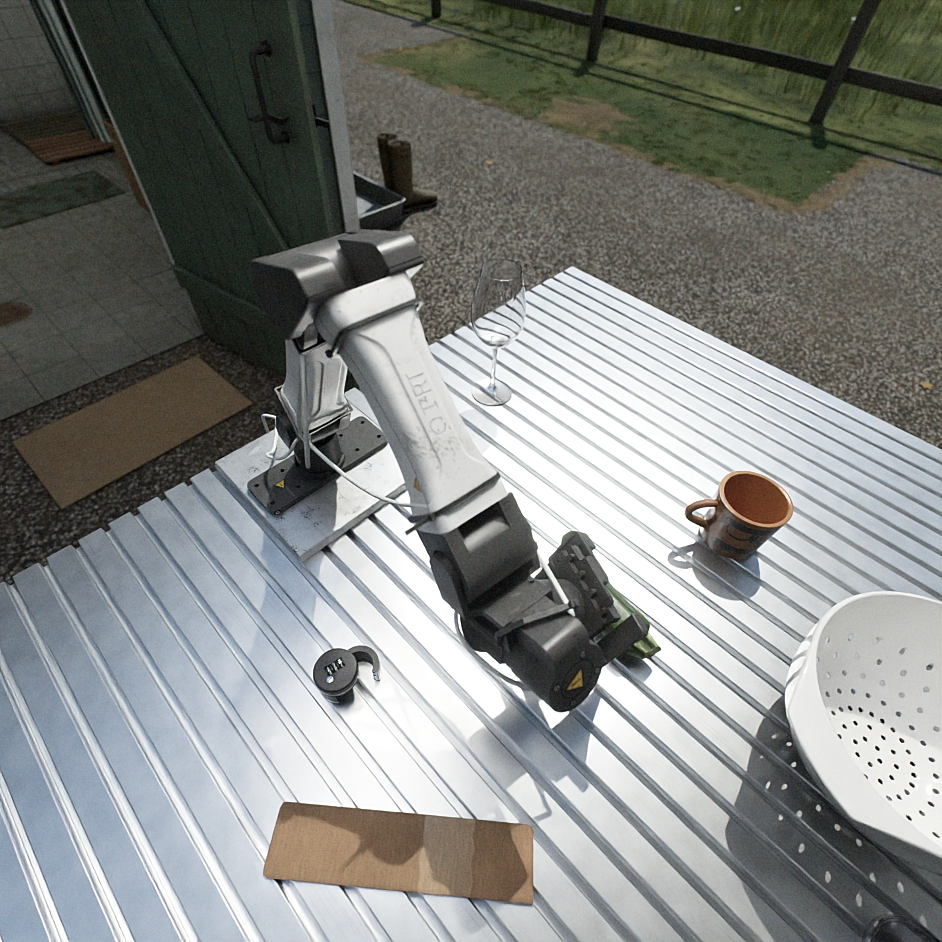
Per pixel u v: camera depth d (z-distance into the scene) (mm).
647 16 6511
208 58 1299
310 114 1238
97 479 1790
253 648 607
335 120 2204
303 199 1418
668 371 962
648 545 719
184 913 468
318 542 682
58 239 2781
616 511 754
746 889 485
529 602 405
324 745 546
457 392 906
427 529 401
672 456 838
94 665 588
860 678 593
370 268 384
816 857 503
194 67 1344
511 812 516
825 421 893
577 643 375
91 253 2708
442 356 963
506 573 408
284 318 401
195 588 665
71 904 460
